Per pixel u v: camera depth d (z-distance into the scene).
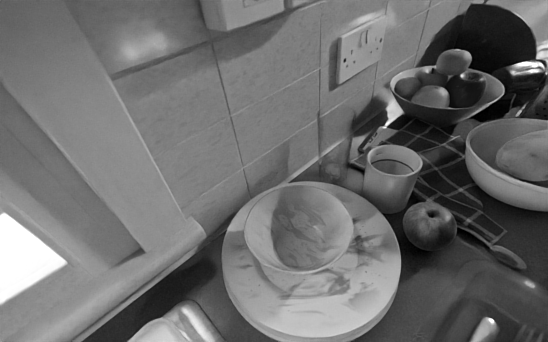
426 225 0.376
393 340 0.334
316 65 0.466
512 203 0.424
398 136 0.618
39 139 0.253
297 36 0.407
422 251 0.414
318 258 0.397
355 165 0.564
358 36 0.495
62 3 0.212
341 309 0.340
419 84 0.624
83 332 0.380
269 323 0.334
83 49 0.232
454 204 0.462
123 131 0.283
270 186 0.533
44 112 0.233
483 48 0.752
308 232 0.432
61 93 0.235
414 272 0.392
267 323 0.334
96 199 0.313
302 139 0.536
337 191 0.477
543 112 0.501
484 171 0.423
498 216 0.445
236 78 0.365
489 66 0.763
